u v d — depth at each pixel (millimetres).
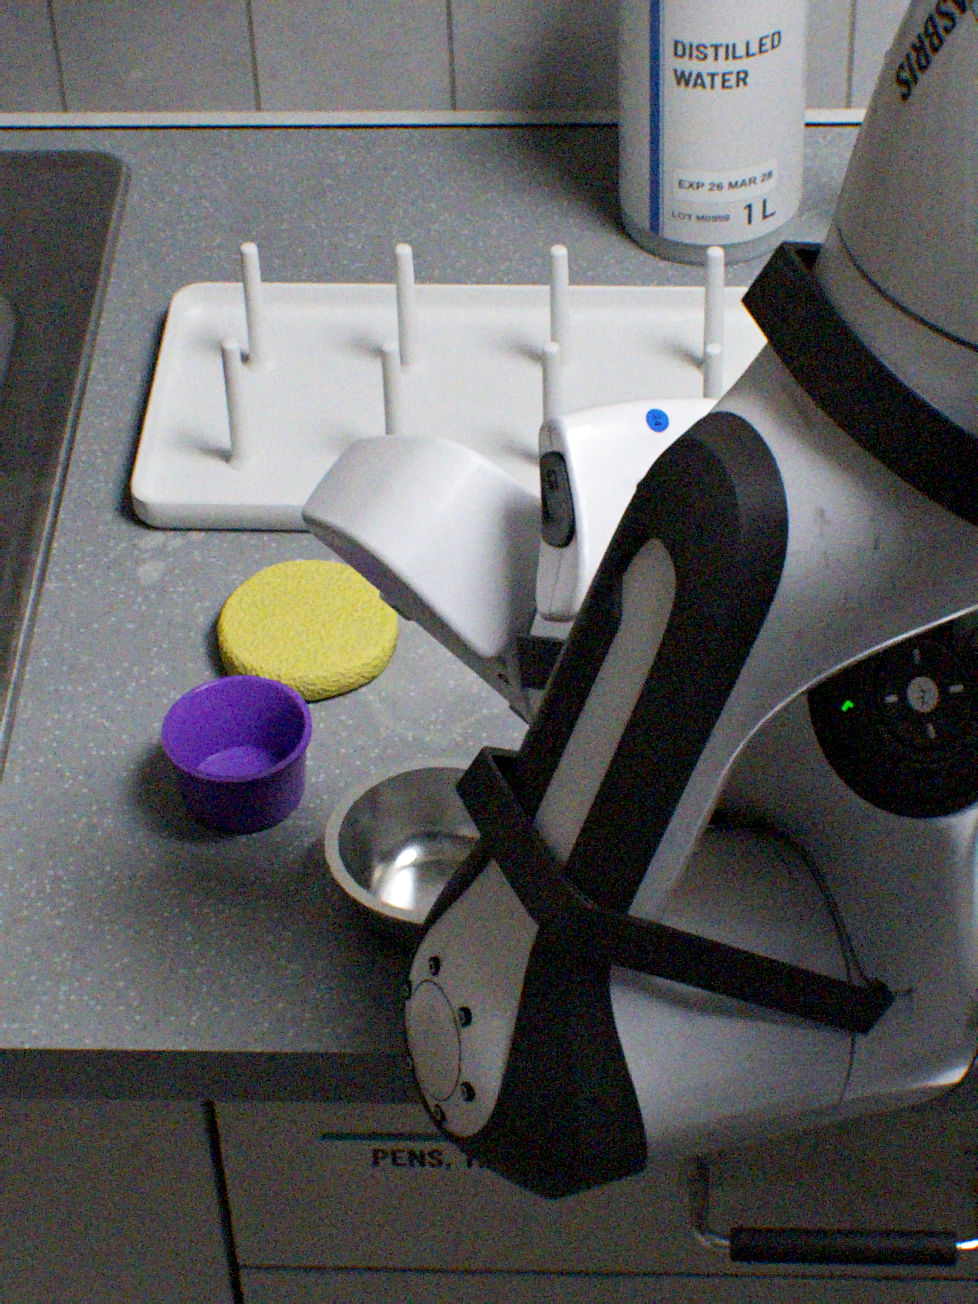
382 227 1574
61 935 1244
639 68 1483
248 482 1431
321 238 1569
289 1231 1325
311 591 1359
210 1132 1290
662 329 1500
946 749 902
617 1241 1319
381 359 1395
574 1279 1339
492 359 1489
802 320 814
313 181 1605
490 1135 915
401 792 1255
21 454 1454
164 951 1236
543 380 1396
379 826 1256
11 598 1381
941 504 795
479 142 1624
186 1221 1324
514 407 1462
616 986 893
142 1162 1297
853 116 1623
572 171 1603
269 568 1370
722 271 1436
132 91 1636
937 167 765
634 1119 910
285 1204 1312
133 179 1612
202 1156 1293
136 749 1317
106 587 1390
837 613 819
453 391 1473
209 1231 1328
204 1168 1298
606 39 1601
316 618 1346
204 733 1301
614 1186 1294
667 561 835
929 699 903
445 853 1265
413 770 1252
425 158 1616
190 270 1554
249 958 1231
